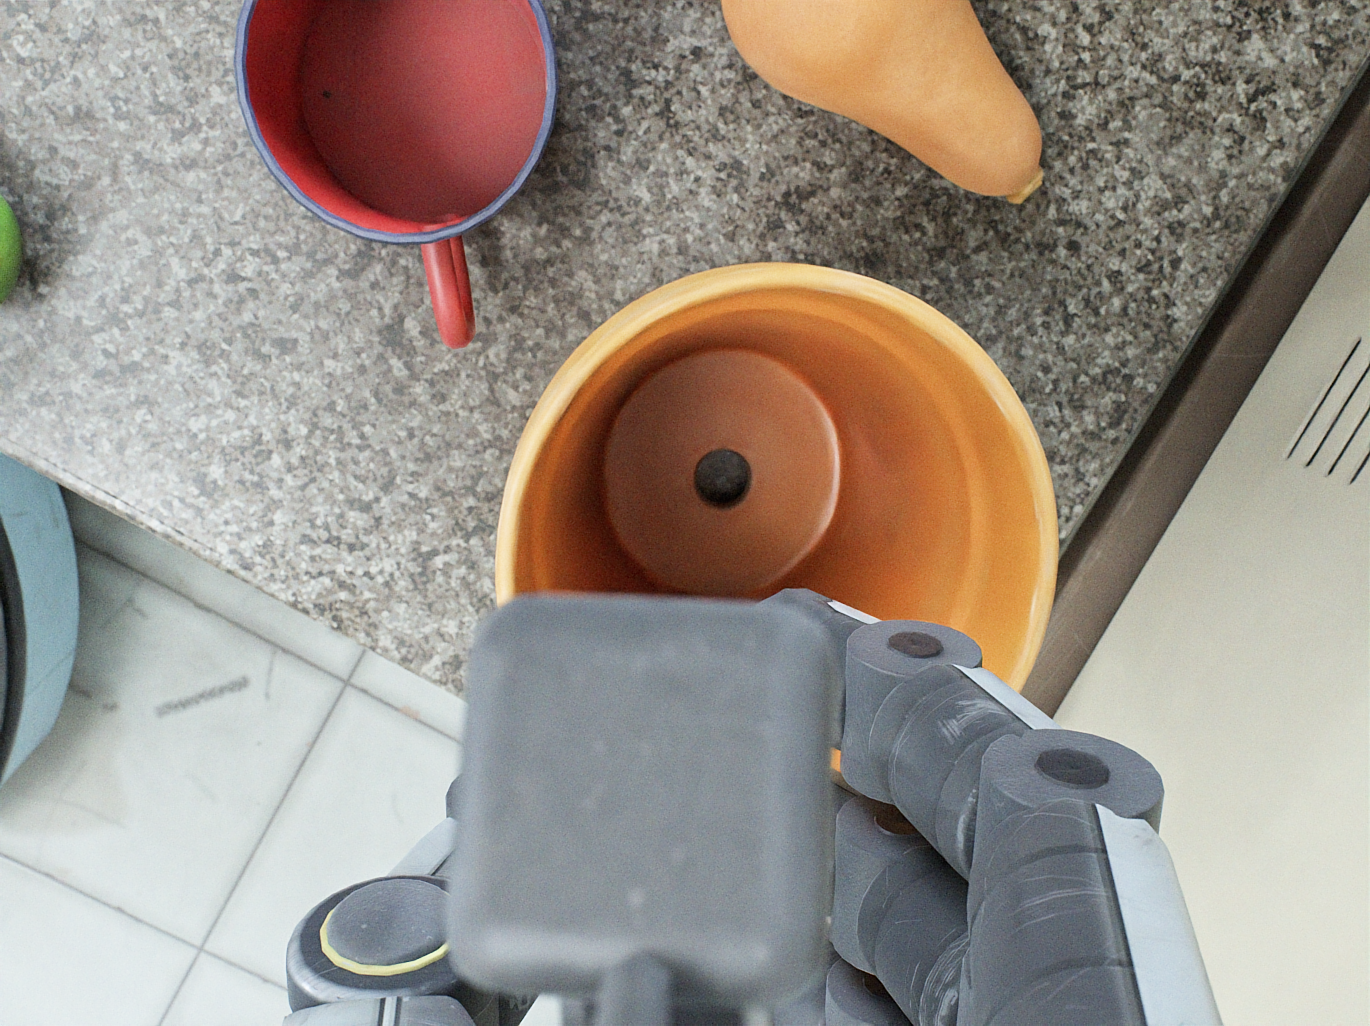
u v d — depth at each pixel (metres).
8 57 0.409
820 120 0.439
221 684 1.358
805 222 0.446
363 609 0.458
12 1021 1.412
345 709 1.377
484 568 0.460
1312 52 0.452
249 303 0.432
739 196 0.442
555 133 0.431
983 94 0.405
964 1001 0.186
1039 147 0.426
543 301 0.442
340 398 0.442
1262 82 0.452
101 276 0.426
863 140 0.442
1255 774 0.394
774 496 0.453
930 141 0.411
